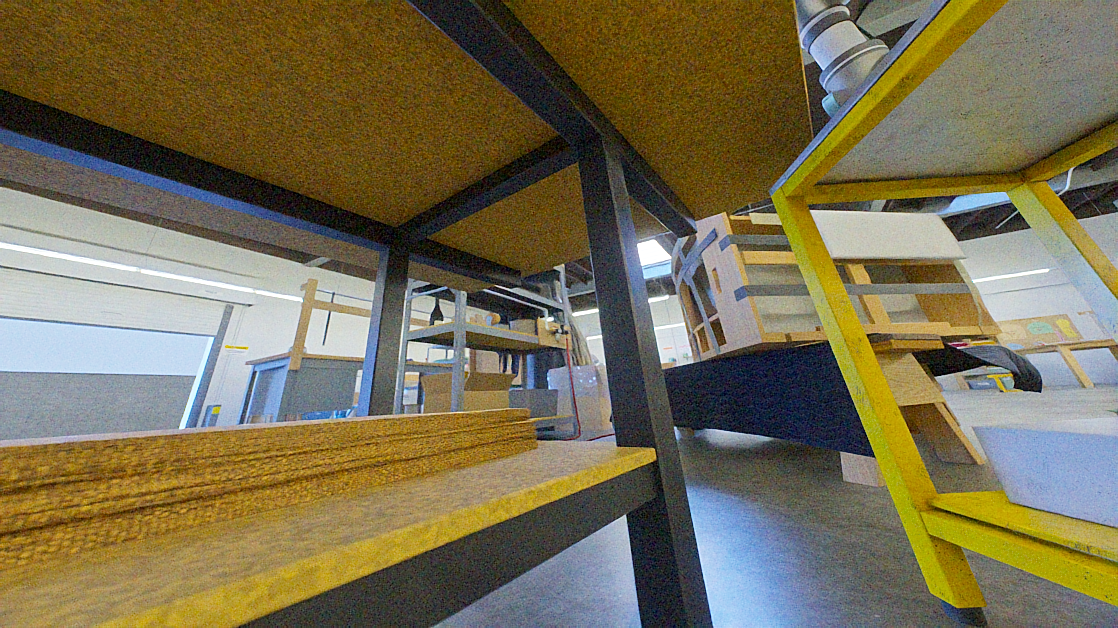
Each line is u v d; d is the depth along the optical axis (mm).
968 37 332
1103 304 517
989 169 588
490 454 345
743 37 454
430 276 1202
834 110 595
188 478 174
